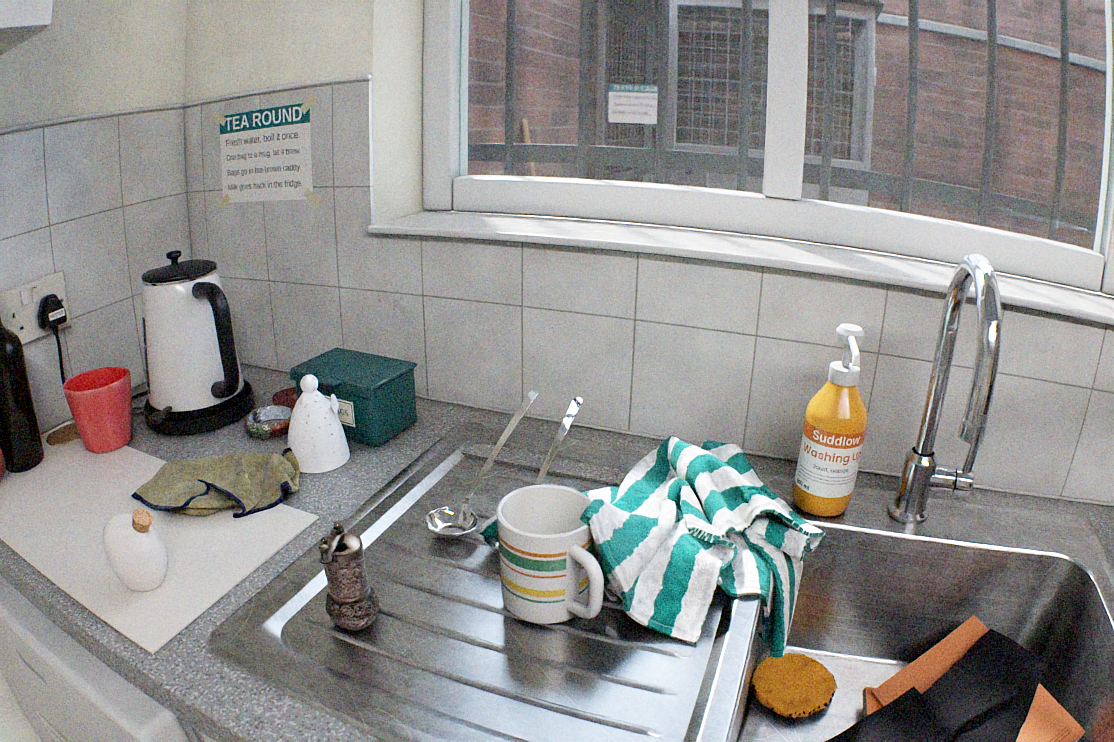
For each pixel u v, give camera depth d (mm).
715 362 837
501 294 909
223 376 892
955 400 739
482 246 896
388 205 976
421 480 779
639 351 868
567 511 600
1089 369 657
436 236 901
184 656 479
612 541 542
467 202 1033
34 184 751
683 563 571
